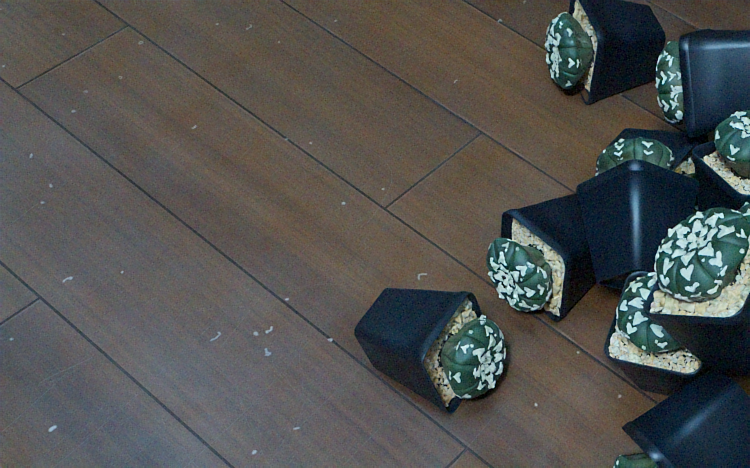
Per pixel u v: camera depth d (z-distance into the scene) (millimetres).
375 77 780
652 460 539
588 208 606
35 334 644
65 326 648
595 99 762
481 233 697
